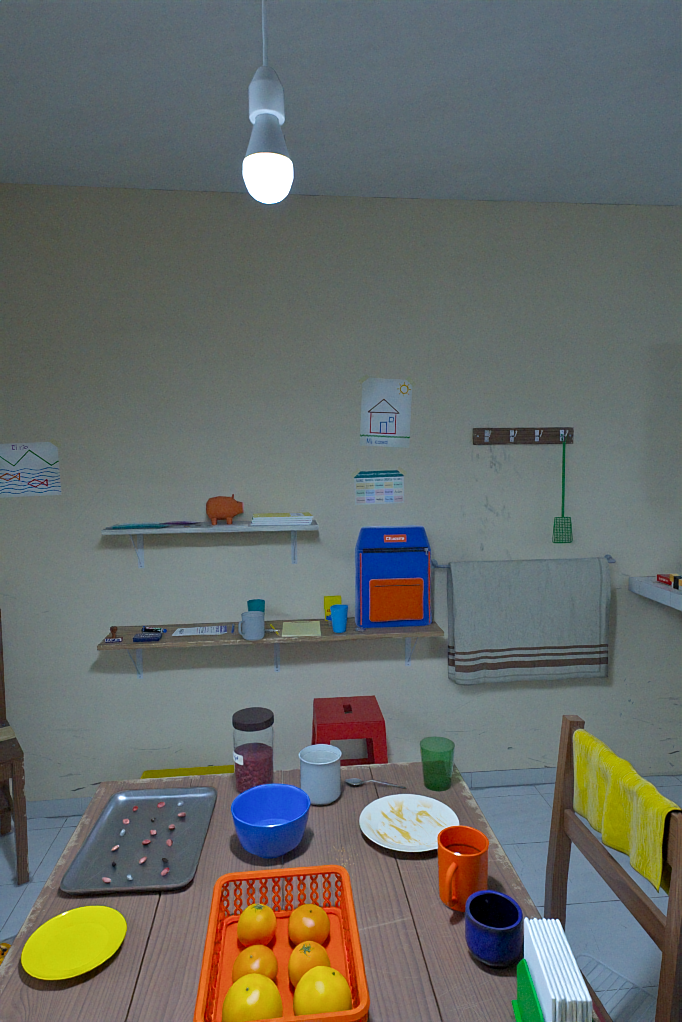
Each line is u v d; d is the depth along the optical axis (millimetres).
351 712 2754
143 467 2579
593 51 1680
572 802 1373
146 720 2663
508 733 2838
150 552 2609
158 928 986
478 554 2758
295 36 1605
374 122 2016
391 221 2606
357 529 2693
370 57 1690
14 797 2203
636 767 2916
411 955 928
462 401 2696
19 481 2533
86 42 1625
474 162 2298
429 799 1305
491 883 1079
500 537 2762
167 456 2586
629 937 1965
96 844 1193
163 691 2660
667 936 1018
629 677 2878
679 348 2779
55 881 1098
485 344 2687
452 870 988
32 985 886
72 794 2655
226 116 1974
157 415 2569
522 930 909
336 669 2732
